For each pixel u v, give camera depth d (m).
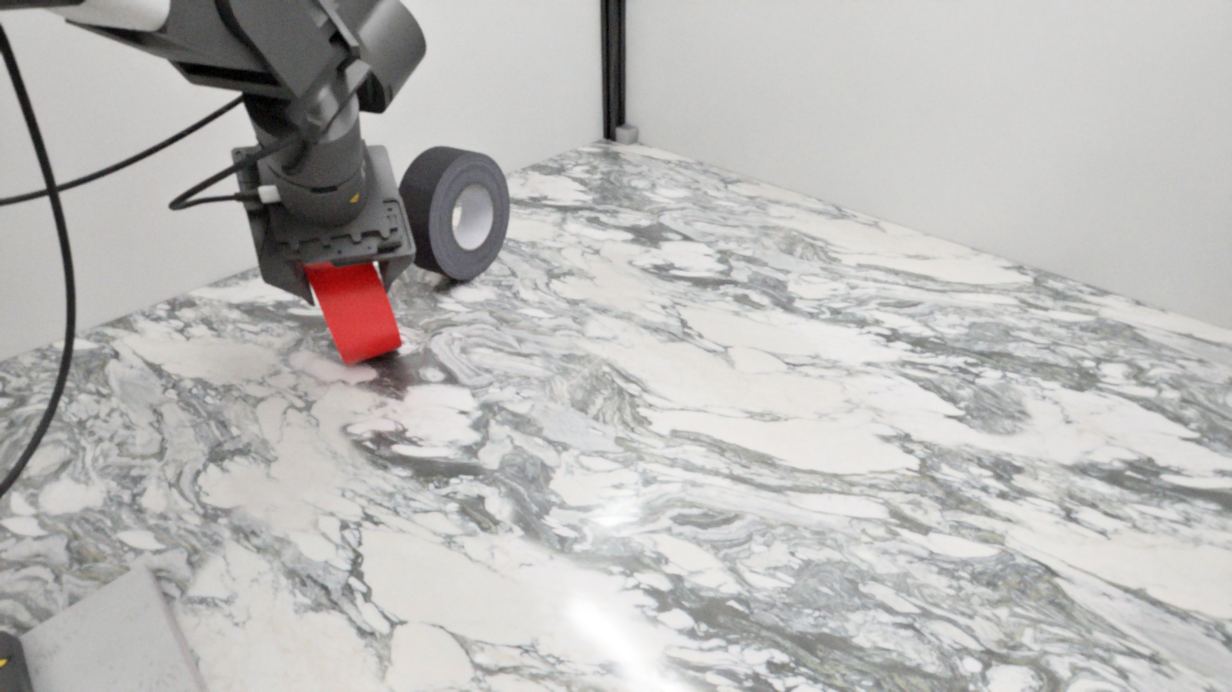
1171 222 0.557
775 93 0.771
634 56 0.901
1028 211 0.635
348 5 0.315
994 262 0.668
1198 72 0.497
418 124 0.729
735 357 0.532
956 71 0.618
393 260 0.431
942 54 0.620
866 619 0.341
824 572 0.365
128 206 0.546
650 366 0.522
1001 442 0.451
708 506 0.404
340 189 0.357
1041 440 0.452
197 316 0.581
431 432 0.458
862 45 0.669
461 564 0.369
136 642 0.319
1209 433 0.458
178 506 0.403
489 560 0.371
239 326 0.568
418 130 0.733
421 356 0.532
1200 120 0.511
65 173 0.503
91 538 0.383
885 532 0.387
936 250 0.690
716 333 0.561
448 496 0.410
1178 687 0.312
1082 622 0.340
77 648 0.316
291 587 0.356
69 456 0.438
